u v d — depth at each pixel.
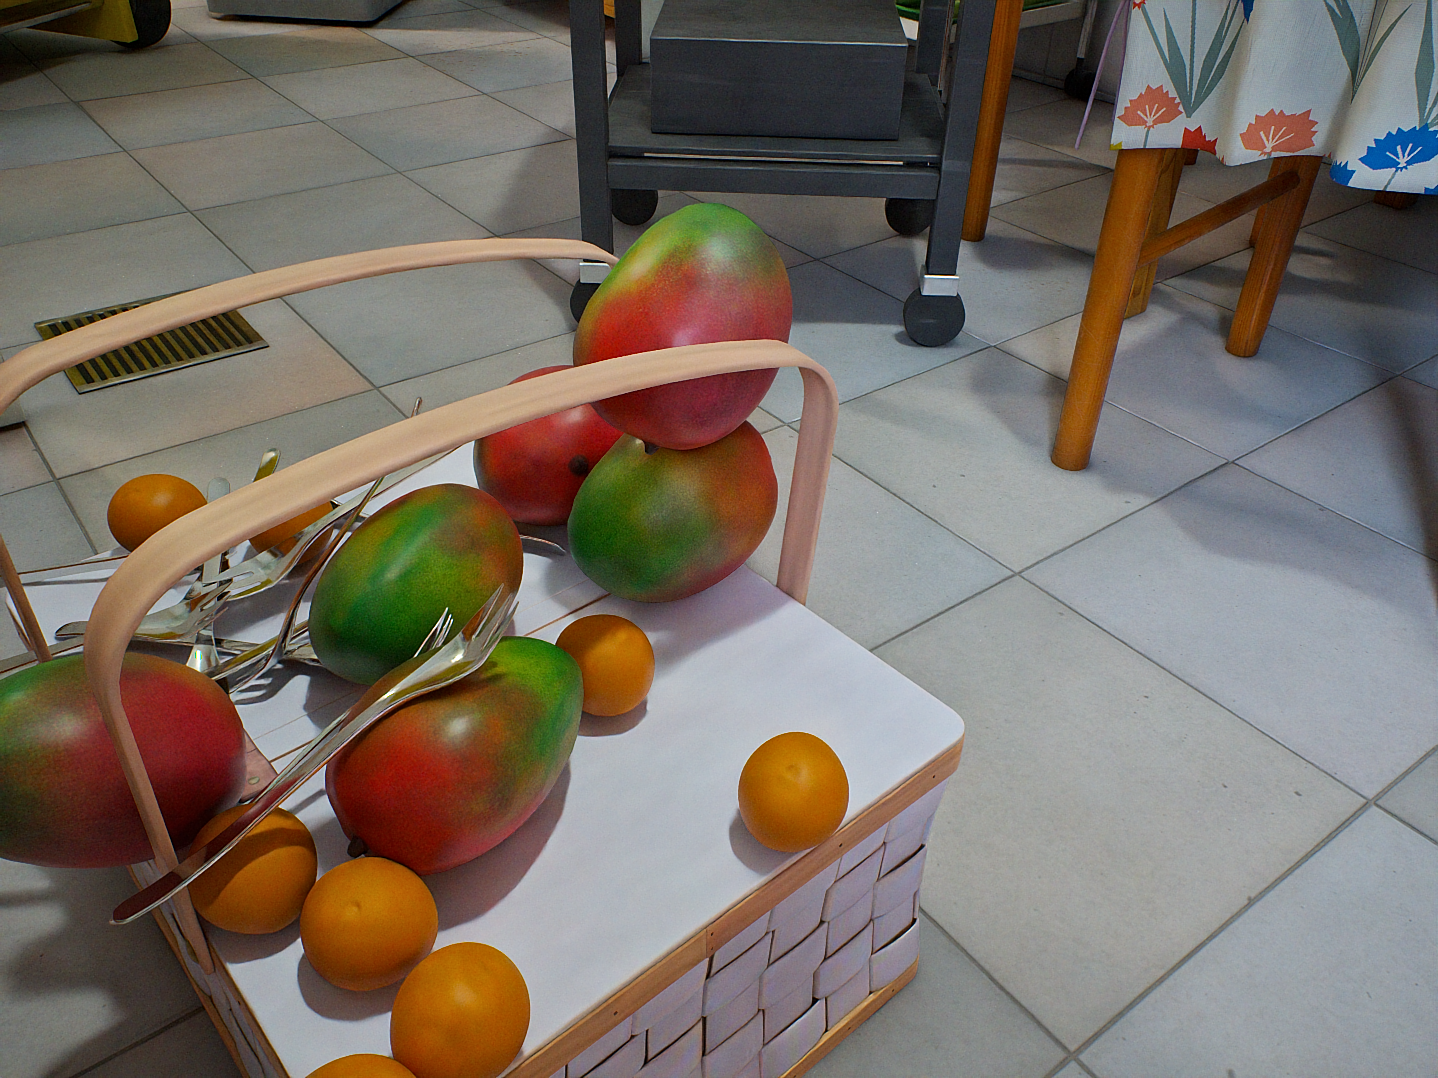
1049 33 2.276
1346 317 1.463
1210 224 1.140
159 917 0.706
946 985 0.697
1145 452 1.195
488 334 1.388
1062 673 0.921
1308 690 0.911
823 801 0.491
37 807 0.428
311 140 1.958
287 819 0.474
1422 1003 0.696
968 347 1.383
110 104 2.088
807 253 1.608
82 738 0.434
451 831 0.451
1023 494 1.128
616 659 0.556
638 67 1.533
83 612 0.646
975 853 0.776
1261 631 0.968
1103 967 0.709
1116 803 0.813
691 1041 0.552
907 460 1.175
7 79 2.191
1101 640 0.954
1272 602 0.999
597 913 0.492
